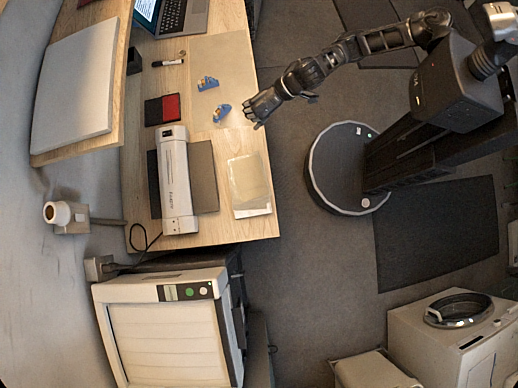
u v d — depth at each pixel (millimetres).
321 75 614
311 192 1587
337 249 1668
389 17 1891
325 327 1607
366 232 1682
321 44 1841
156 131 908
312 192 1567
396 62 1831
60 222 455
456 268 1646
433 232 1677
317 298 1631
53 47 478
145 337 631
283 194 1707
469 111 476
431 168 809
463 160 696
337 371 1430
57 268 519
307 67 601
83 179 706
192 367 622
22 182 435
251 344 1121
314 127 1760
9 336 296
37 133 450
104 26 481
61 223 461
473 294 1249
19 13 355
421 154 877
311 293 1635
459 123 545
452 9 1955
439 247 1664
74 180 656
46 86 464
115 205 902
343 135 1500
